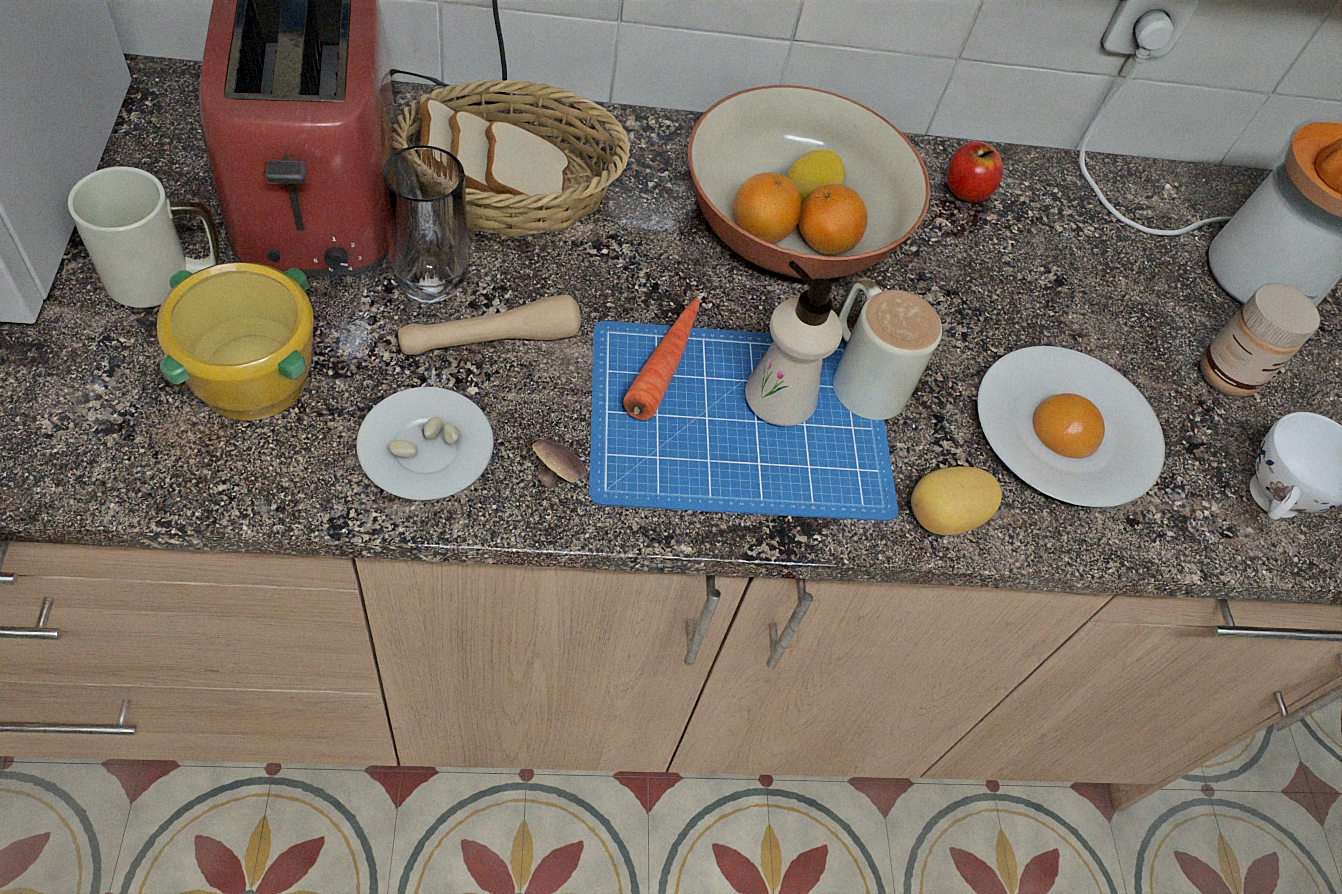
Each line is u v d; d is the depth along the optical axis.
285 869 1.648
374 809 1.713
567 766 1.621
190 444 0.991
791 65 1.299
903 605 1.180
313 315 1.090
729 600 1.161
